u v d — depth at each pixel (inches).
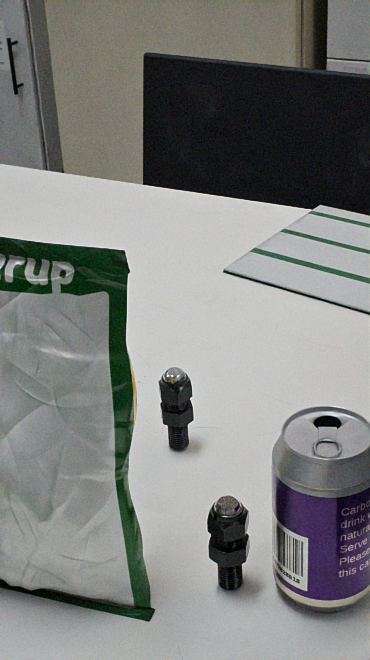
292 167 60.47
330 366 34.53
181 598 25.37
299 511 23.02
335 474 22.39
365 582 24.26
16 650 24.15
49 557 24.24
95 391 21.95
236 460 30.20
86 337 21.43
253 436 31.22
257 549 26.79
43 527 23.54
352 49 93.74
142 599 25.05
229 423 31.89
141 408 32.87
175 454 30.62
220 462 30.16
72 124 107.58
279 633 24.20
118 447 22.74
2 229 46.15
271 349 35.70
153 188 49.61
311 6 93.87
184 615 24.86
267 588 25.52
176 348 36.09
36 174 52.12
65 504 23.26
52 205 48.35
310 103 58.54
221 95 61.29
